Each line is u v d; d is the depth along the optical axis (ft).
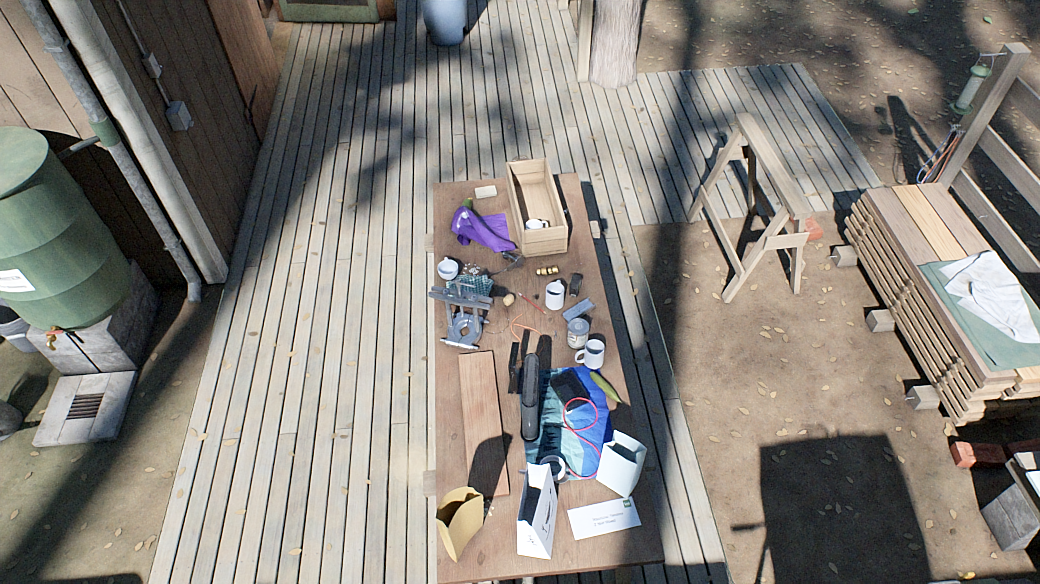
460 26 18.921
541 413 8.527
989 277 11.236
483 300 8.755
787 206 11.232
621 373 8.907
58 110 10.271
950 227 12.081
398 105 17.372
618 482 7.646
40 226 9.678
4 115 10.250
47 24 9.023
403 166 15.756
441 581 7.219
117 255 11.244
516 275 10.071
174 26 12.155
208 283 13.352
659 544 7.438
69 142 10.711
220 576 9.750
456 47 19.190
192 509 10.415
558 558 7.357
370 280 13.443
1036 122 11.625
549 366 8.998
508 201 11.145
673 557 9.821
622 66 17.323
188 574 9.778
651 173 15.451
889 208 12.429
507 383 8.834
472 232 10.426
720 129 16.487
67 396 11.632
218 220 13.424
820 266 13.479
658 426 11.217
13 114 10.252
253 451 11.040
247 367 12.127
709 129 16.496
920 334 11.492
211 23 13.897
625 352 12.205
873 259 12.772
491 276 10.066
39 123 10.408
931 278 11.262
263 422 11.389
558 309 9.633
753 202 14.147
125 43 10.359
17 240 9.558
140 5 10.934
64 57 9.371
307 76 18.328
